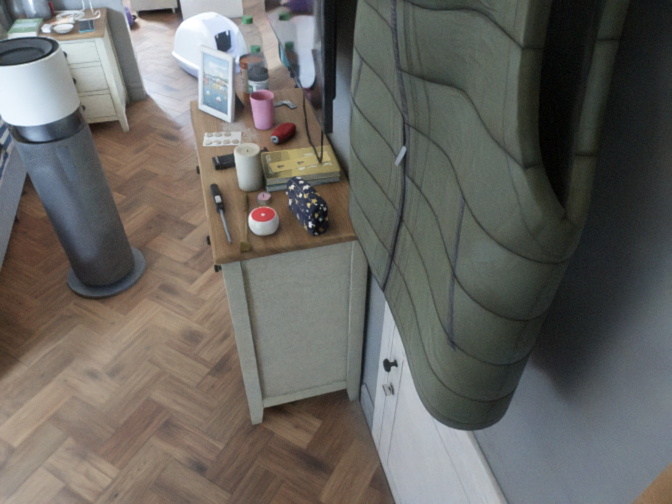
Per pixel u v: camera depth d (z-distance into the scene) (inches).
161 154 116.67
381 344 55.52
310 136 63.79
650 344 19.56
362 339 63.52
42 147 68.03
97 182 75.78
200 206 103.27
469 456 37.22
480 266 18.75
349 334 62.20
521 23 14.74
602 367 22.44
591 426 23.89
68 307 84.10
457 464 39.83
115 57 125.00
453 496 41.96
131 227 98.51
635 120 18.41
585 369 23.59
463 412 24.27
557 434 26.74
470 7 17.35
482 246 18.34
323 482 64.09
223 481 64.09
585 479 25.07
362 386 69.17
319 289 56.18
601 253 21.26
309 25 42.17
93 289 85.85
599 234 21.18
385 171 29.17
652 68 17.35
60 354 77.49
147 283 88.07
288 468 65.32
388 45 25.06
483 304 19.40
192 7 172.81
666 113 17.13
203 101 67.53
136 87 132.61
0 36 111.78
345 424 69.70
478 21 17.32
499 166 16.67
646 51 17.46
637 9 17.51
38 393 72.72
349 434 68.67
